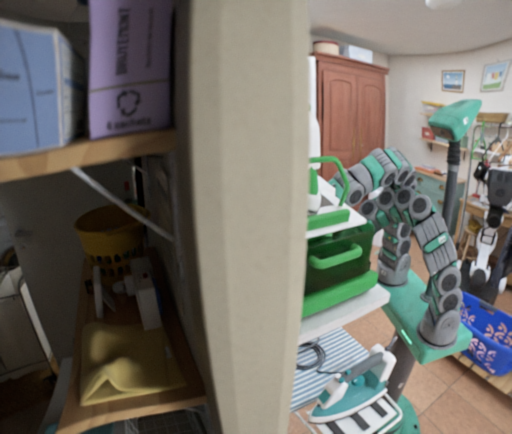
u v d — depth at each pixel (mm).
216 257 214
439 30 2296
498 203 1981
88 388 304
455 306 774
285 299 251
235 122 192
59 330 1522
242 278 226
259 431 302
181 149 215
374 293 497
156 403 326
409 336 931
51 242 1391
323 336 946
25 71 190
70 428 275
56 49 195
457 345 834
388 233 1212
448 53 3035
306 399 701
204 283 218
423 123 3740
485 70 2677
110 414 295
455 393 1449
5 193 1207
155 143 247
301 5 189
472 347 1486
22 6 1757
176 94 216
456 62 2964
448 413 1343
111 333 420
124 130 246
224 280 221
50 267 1417
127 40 221
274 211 223
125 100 239
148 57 236
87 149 221
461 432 1261
